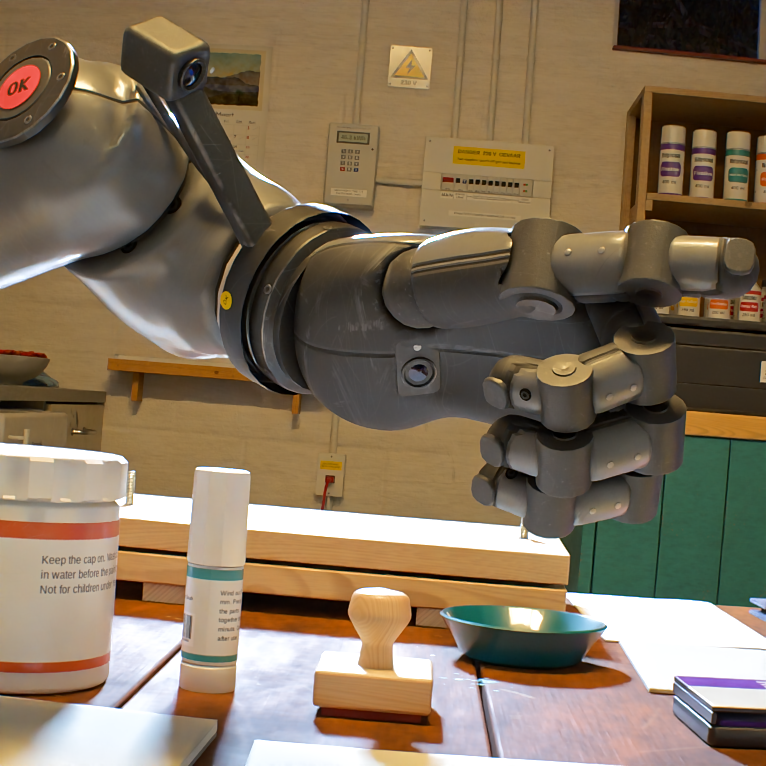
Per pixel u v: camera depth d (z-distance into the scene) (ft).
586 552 7.195
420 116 13.496
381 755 1.795
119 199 1.591
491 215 13.235
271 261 1.572
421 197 13.253
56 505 1.972
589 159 13.455
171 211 1.654
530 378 1.314
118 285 1.679
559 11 13.481
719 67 13.445
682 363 7.725
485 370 1.532
